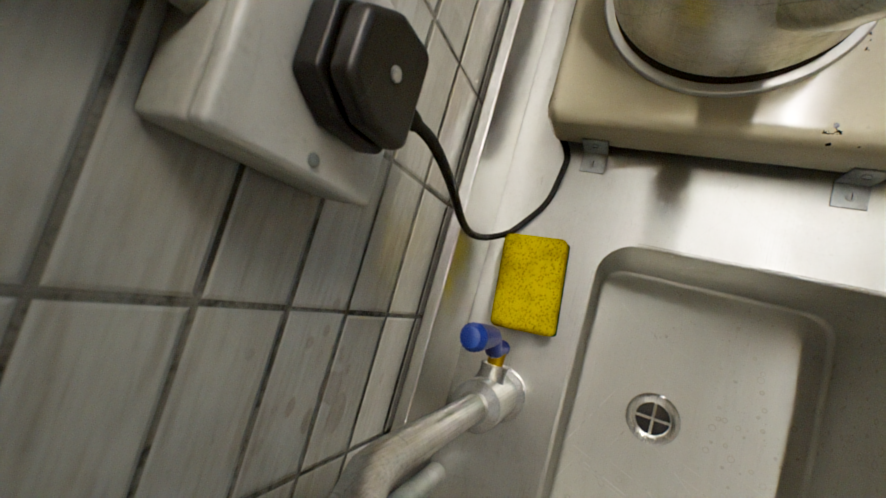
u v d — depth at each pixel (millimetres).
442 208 341
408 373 334
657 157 382
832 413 412
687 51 286
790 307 454
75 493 133
